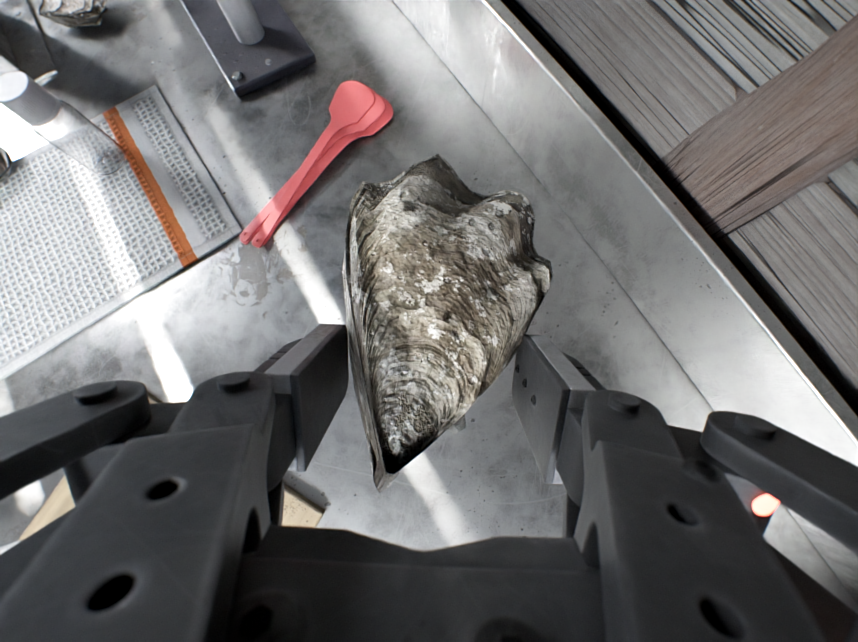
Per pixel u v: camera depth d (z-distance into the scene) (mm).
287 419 64
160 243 333
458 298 90
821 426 219
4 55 368
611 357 314
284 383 65
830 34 193
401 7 399
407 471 291
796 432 238
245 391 56
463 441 297
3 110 371
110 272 325
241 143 362
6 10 401
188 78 382
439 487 288
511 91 314
